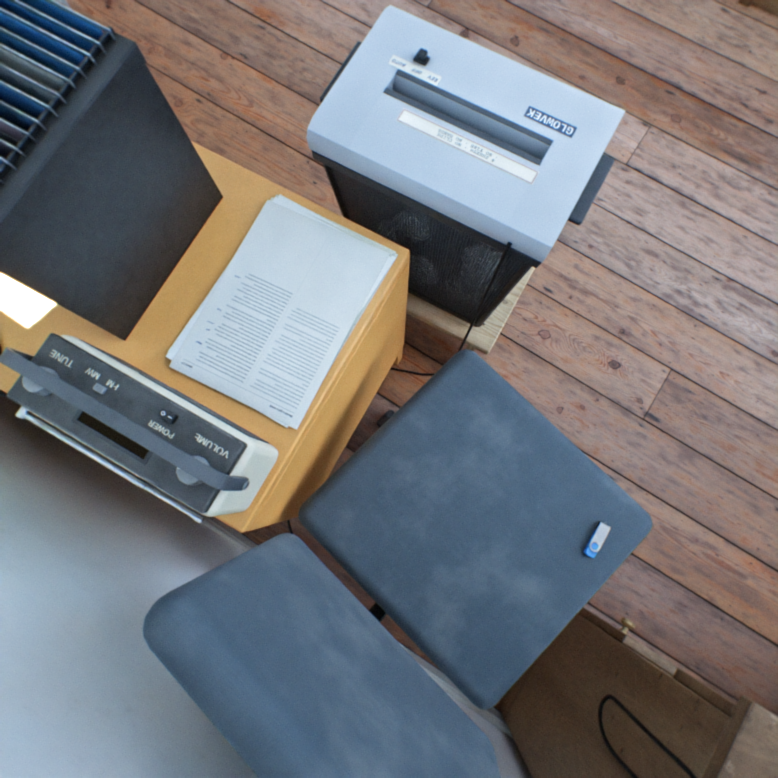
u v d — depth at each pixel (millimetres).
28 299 728
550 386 1322
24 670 448
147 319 721
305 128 1479
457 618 774
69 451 1077
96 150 516
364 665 500
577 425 1301
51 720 417
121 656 546
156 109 560
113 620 599
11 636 476
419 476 817
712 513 1255
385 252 729
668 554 1237
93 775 393
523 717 1028
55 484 869
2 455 847
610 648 892
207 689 338
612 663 860
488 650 765
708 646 1195
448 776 450
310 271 725
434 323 1061
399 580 786
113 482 1066
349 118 643
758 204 1417
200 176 684
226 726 335
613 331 1349
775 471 1273
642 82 1497
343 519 805
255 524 707
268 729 334
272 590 474
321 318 711
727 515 1254
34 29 486
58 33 503
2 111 494
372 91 651
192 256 739
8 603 516
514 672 760
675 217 1412
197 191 694
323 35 1542
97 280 607
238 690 340
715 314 1355
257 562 499
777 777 561
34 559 618
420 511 806
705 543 1241
